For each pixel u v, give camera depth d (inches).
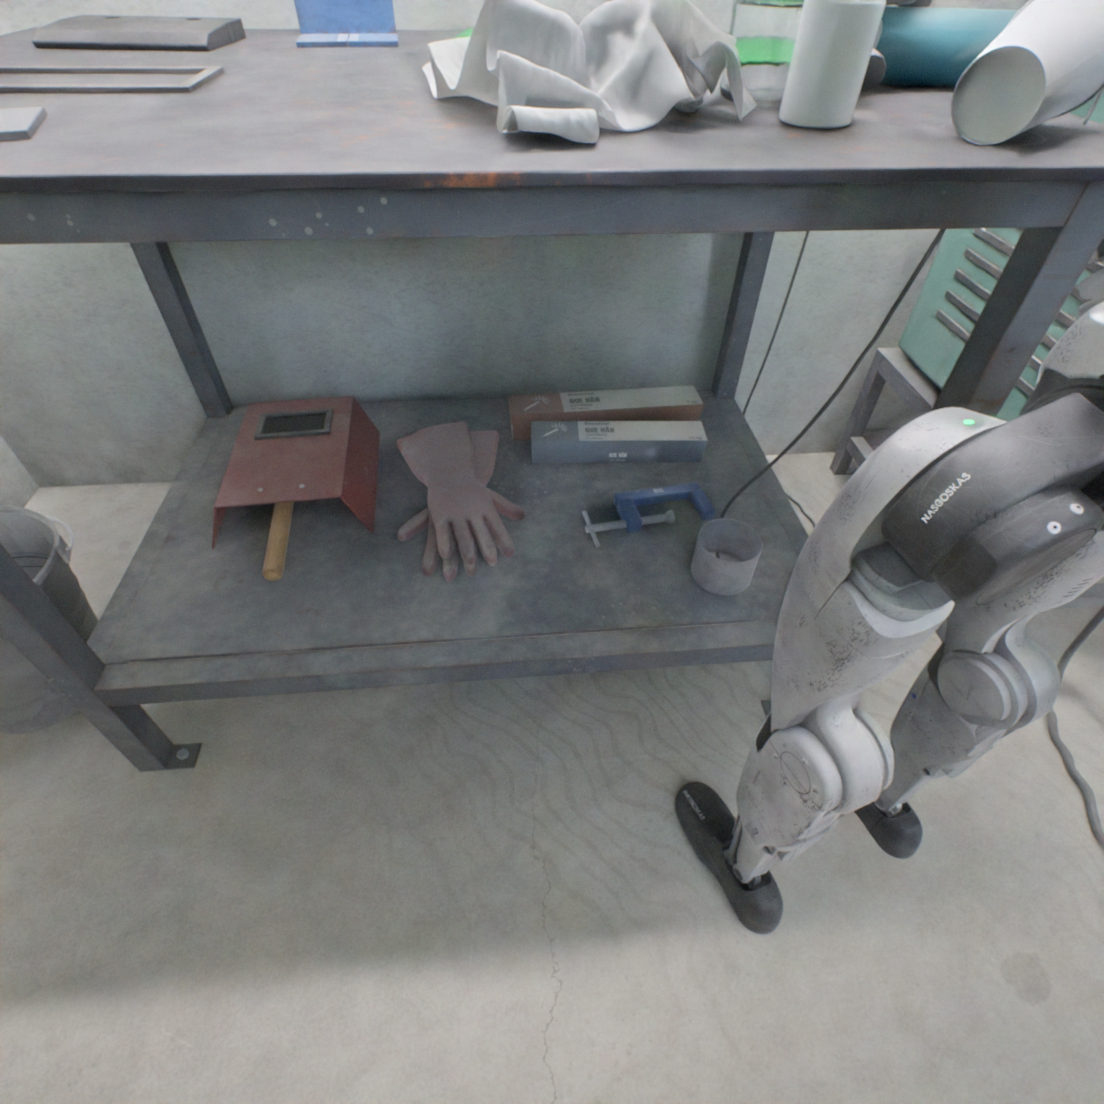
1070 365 14.23
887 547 17.52
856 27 17.59
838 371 54.46
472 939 31.38
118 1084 27.30
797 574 19.66
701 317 49.78
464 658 32.84
